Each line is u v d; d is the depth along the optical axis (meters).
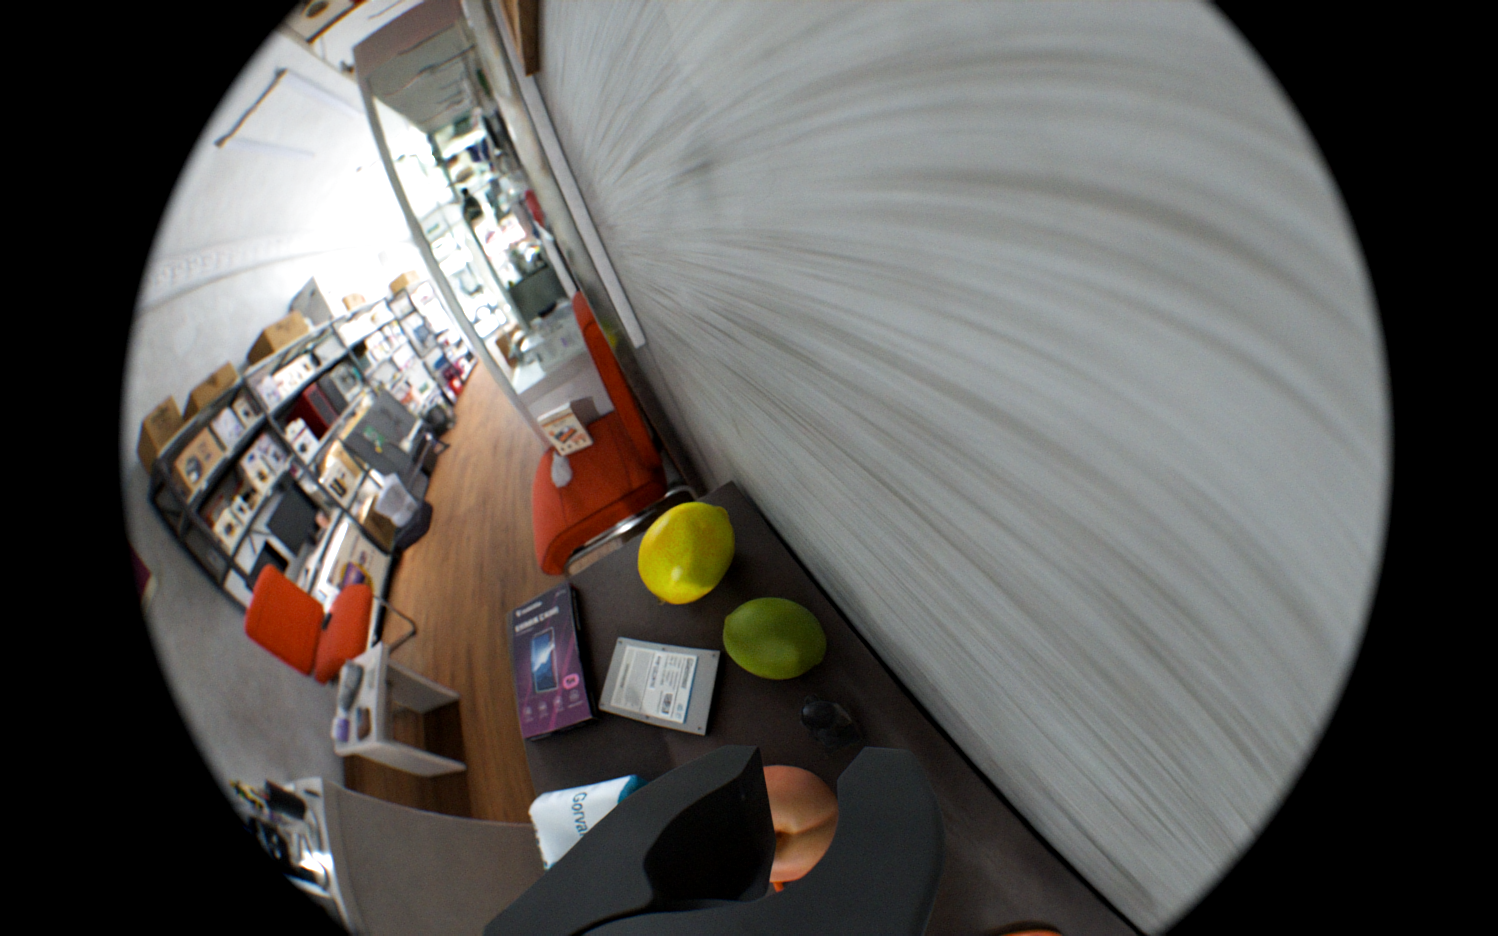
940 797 0.146
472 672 1.091
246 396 0.732
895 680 0.241
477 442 2.694
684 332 0.242
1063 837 0.072
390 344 2.758
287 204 0.790
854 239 0.061
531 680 0.261
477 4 0.128
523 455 2.233
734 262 0.113
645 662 0.266
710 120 0.072
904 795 0.059
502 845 0.440
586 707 0.236
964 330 0.051
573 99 0.159
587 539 0.899
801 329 0.100
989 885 0.081
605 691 0.251
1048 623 0.061
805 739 0.204
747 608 0.232
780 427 0.167
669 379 0.495
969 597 0.090
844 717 0.164
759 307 0.116
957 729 0.159
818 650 0.218
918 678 0.180
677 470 1.677
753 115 0.059
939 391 0.065
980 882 0.086
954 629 0.108
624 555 0.369
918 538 0.102
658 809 0.060
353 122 0.797
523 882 0.367
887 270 0.059
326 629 0.780
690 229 0.128
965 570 0.086
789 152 0.059
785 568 0.312
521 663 0.276
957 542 0.084
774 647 0.209
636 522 0.960
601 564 0.367
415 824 0.274
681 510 0.300
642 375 0.549
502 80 0.229
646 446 0.871
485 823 0.464
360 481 1.708
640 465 0.976
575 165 0.284
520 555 1.541
